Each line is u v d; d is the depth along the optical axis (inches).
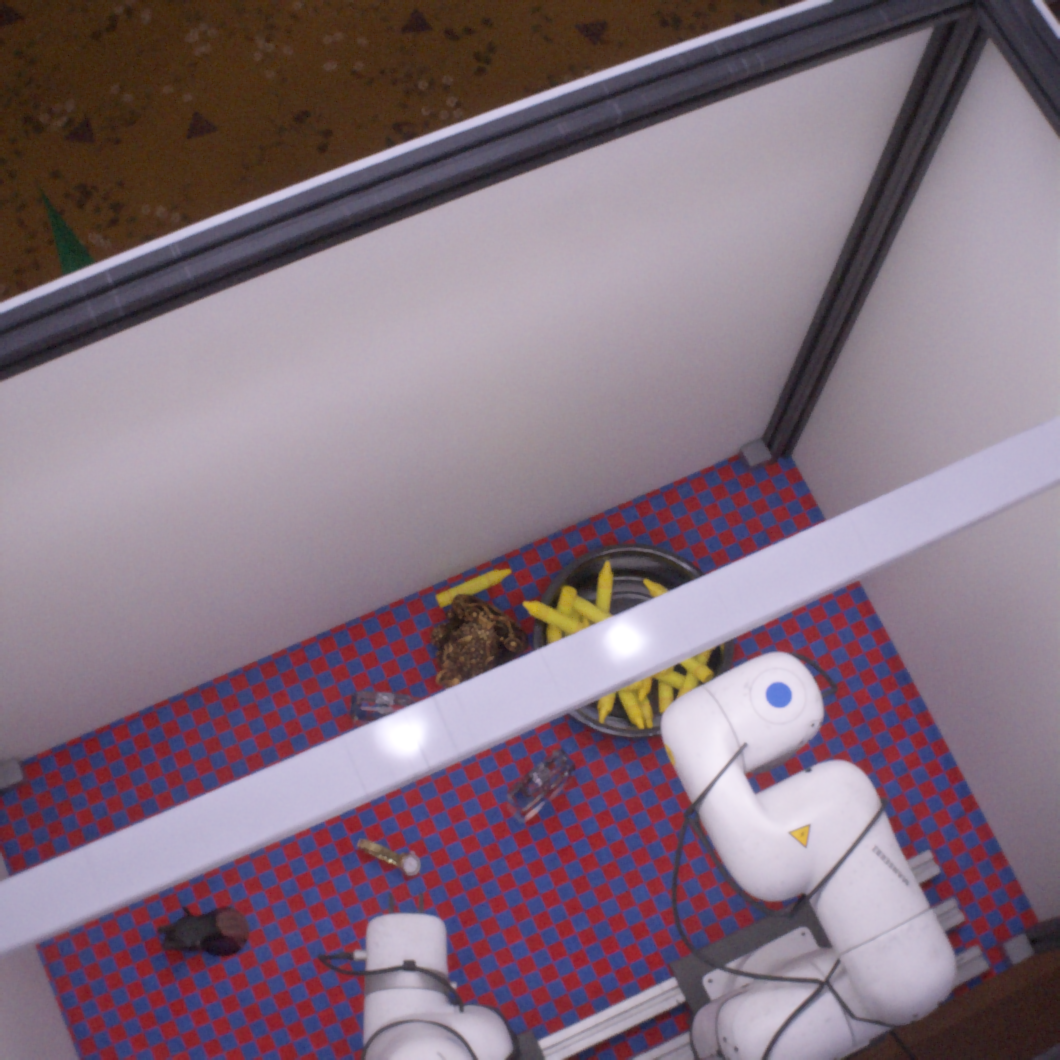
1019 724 61.30
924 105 46.68
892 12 40.42
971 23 42.42
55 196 74.60
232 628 64.77
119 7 78.69
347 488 56.60
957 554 60.76
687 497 73.58
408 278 44.41
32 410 41.40
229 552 57.05
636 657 33.44
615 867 67.51
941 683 67.62
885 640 71.47
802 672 46.28
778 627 71.53
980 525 57.75
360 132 76.31
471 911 66.65
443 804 68.23
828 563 34.32
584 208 45.28
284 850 67.28
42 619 54.73
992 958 66.52
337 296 43.50
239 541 56.52
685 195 47.36
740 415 69.28
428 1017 50.26
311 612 67.48
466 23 78.82
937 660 67.04
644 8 79.53
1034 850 64.65
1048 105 40.46
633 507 73.32
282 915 66.29
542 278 48.23
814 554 34.38
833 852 44.41
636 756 69.25
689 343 58.68
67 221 74.13
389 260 42.98
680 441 68.82
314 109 76.71
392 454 55.61
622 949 66.29
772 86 43.47
